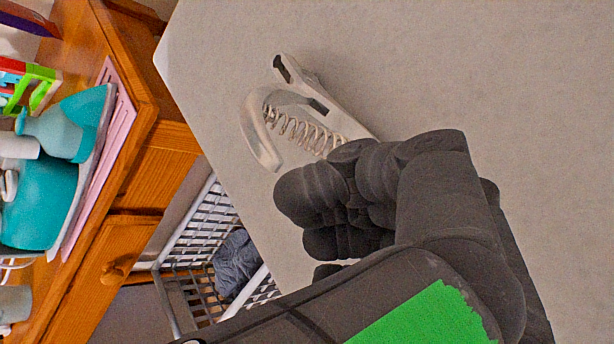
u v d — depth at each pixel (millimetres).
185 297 1392
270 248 332
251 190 355
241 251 1302
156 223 664
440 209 58
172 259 1437
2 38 790
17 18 657
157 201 657
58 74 688
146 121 503
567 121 202
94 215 569
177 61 463
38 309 655
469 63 238
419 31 261
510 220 214
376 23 284
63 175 535
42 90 703
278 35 352
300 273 308
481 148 228
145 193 631
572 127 200
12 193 532
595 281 189
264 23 366
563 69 206
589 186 194
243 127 188
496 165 222
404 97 264
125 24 742
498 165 221
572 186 198
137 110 497
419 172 70
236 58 389
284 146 333
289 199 96
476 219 55
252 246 1300
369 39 287
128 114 503
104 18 617
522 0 222
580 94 200
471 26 239
